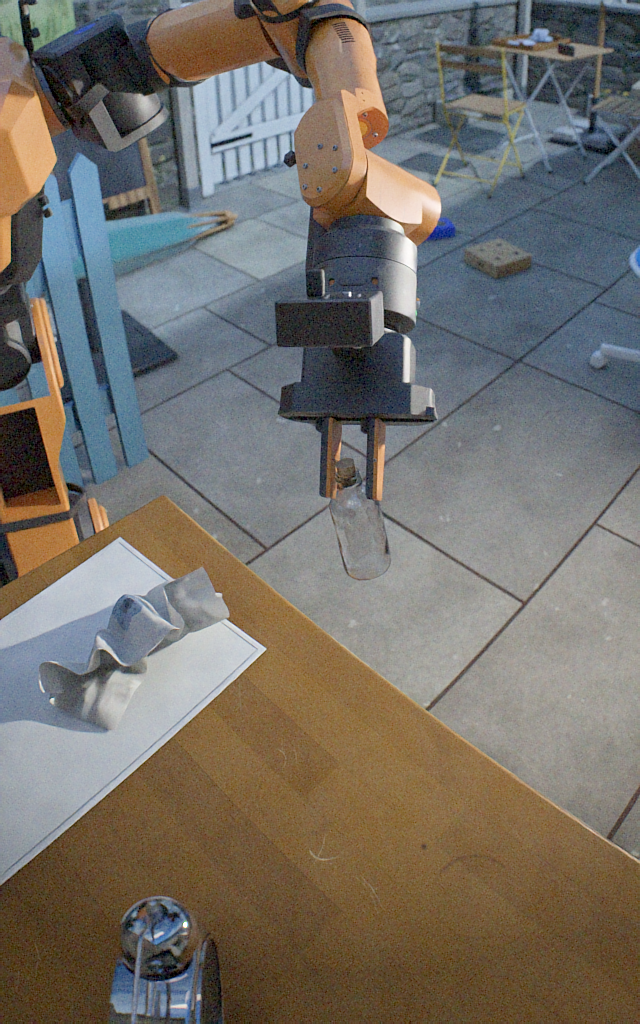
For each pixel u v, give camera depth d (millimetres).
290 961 387
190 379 2539
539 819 473
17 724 545
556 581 1699
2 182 795
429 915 413
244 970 381
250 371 2581
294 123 4531
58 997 356
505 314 2911
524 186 4264
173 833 469
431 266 3320
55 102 837
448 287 3132
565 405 2354
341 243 575
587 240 3549
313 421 581
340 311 472
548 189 4214
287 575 1749
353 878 440
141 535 760
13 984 360
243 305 3021
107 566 716
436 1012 354
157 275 3287
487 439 2214
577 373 2519
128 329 2787
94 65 837
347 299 472
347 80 674
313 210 660
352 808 490
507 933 398
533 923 402
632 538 1810
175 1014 282
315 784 509
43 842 453
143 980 297
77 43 809
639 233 3616
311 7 725
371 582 1725
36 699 569
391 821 480
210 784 508
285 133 4530
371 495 524
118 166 3546
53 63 809
